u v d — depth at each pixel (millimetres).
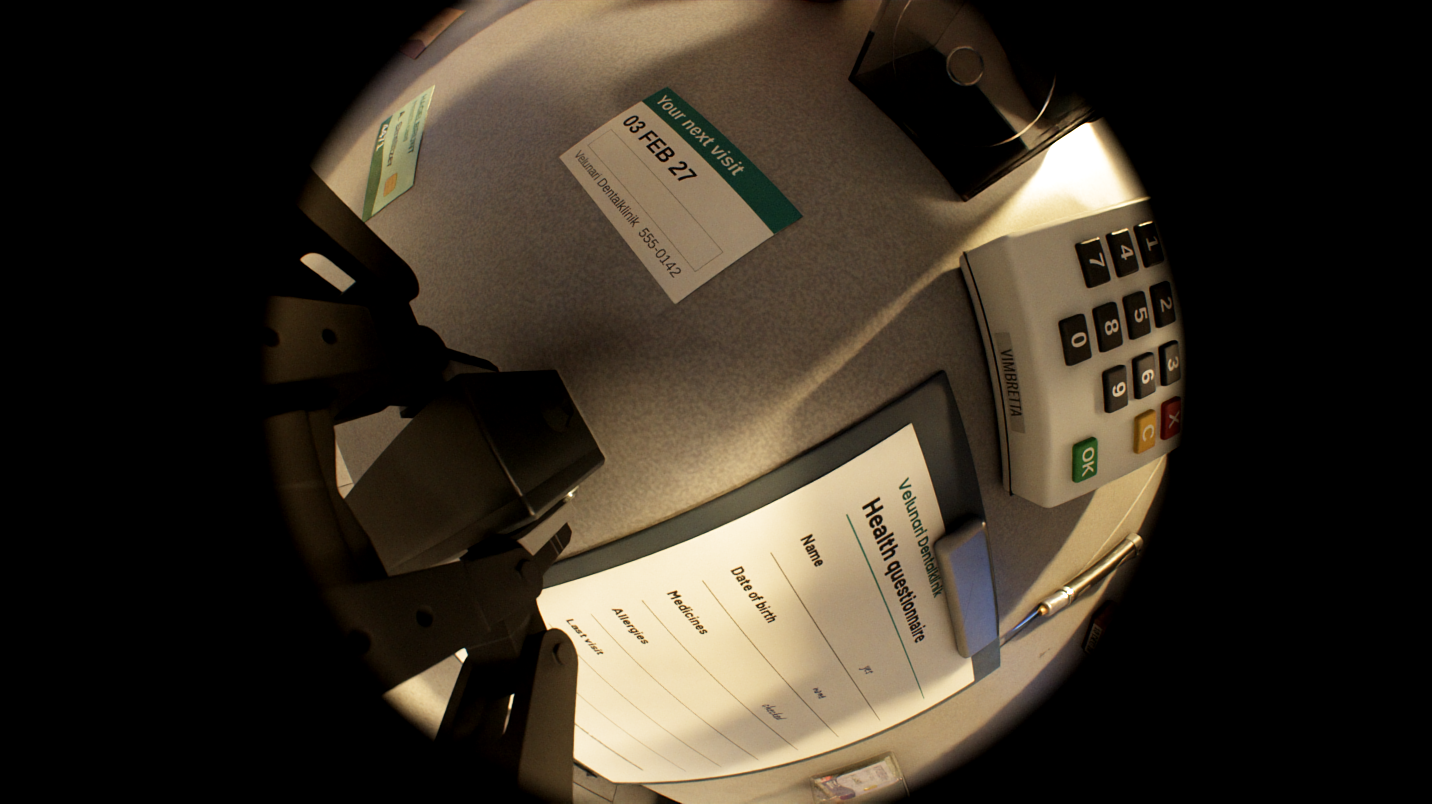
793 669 97
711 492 96
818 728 100
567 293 93
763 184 89
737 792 111
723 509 93
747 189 90
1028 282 63
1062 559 96
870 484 91
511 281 93
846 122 88
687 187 90
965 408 93
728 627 95
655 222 91
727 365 94
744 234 91
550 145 90
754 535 93
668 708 100
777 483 92
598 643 97
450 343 95
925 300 91
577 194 91
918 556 93
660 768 105
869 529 92
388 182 90
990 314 80
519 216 92
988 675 102
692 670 97
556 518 73
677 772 105
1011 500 95
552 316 94
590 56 87
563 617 97
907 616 94
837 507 92
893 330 92
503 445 55
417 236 93
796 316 93
